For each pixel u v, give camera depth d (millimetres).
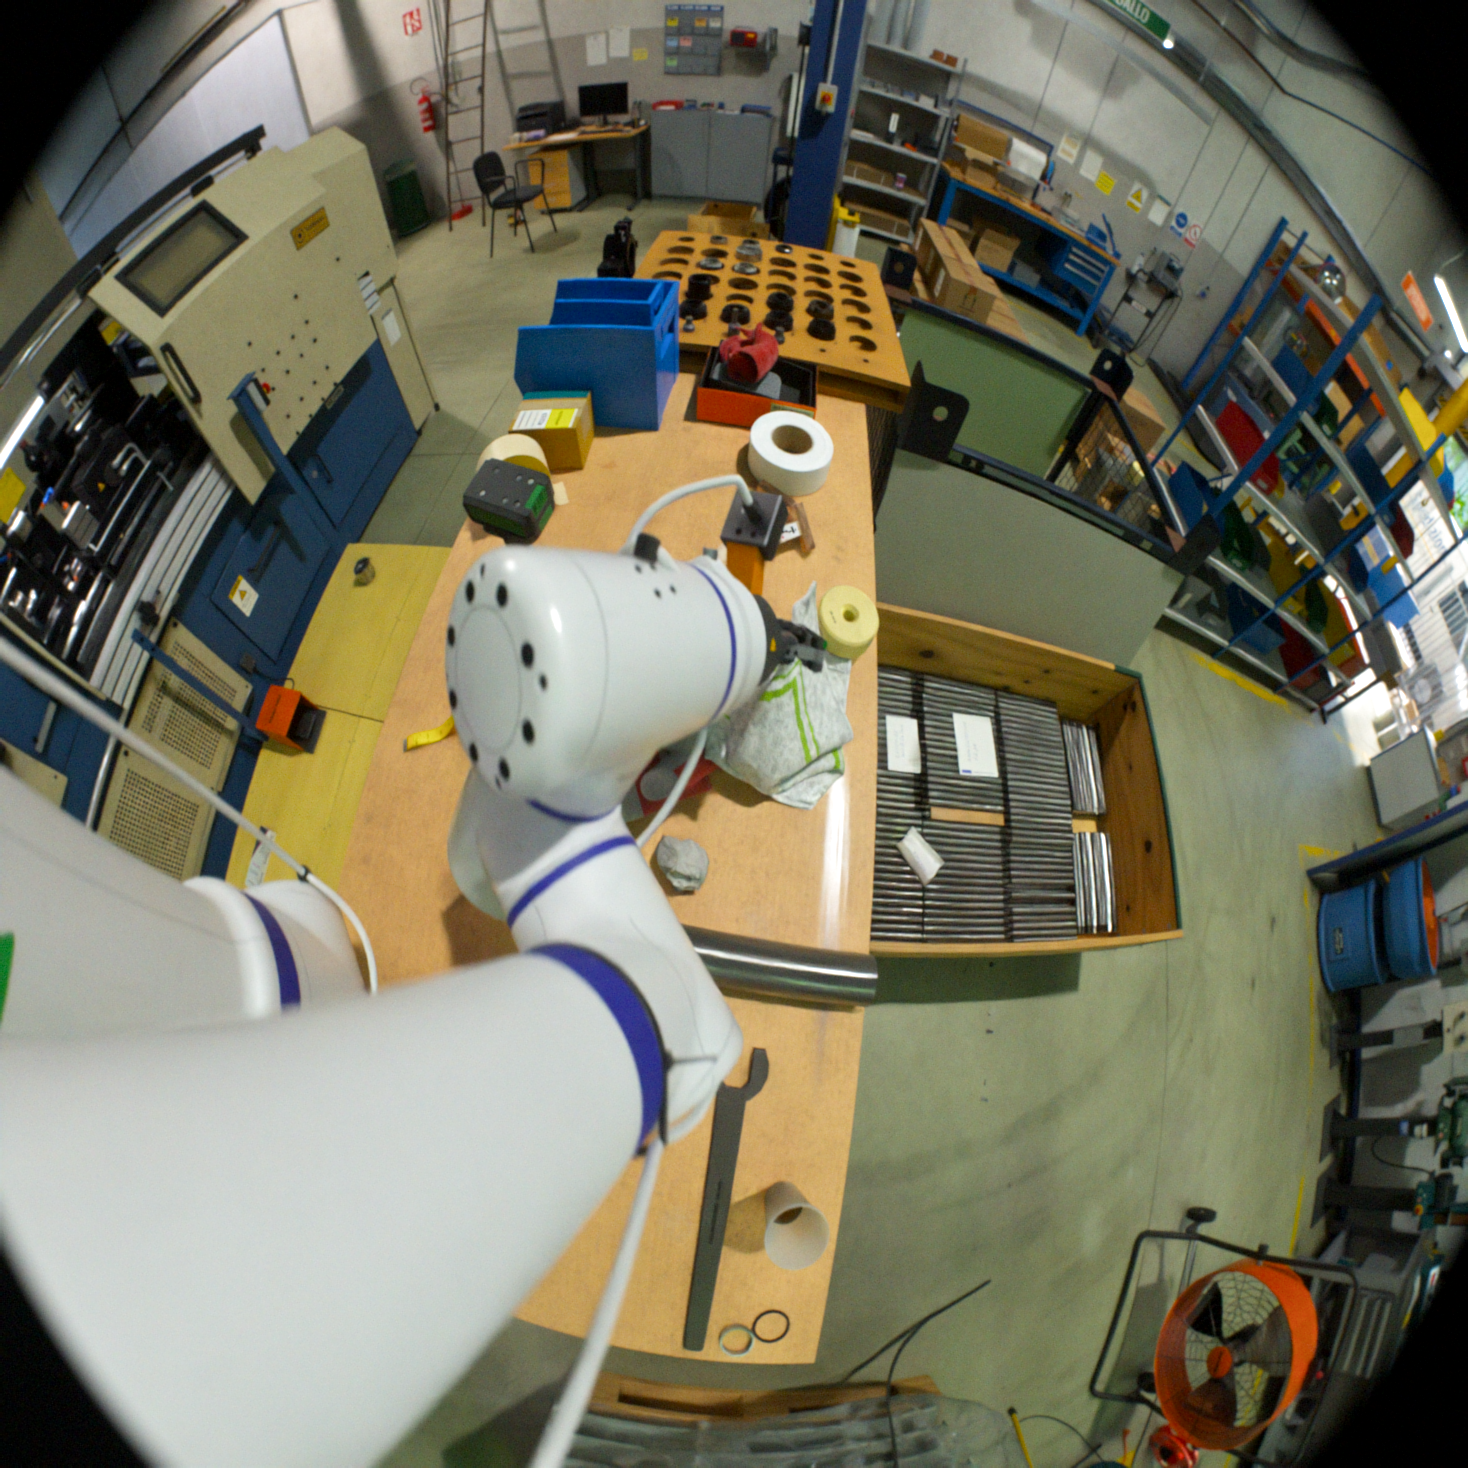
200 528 866
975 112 2430
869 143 3005
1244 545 1515
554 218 3380
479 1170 80
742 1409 768
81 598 609
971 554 1332
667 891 565
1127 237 2788
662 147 3082
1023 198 2837
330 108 2060
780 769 556
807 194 1965
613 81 2650
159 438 666
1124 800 1300
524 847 256
